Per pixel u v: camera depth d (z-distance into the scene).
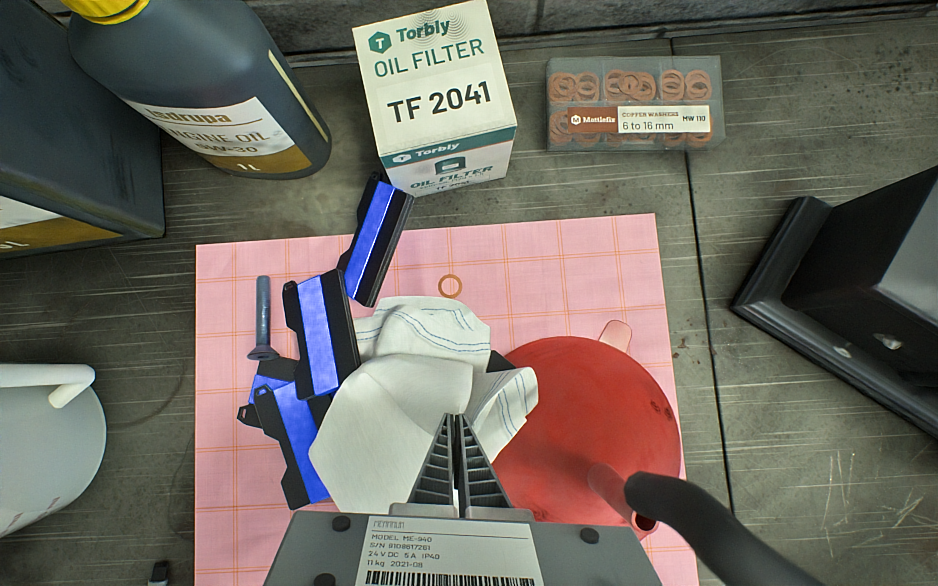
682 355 0.418
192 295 0.441
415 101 0.345
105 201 0.371
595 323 0.422
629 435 0.339
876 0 0.440
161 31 0.263
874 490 0.398
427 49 0.350
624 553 0.167
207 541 0.412
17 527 0.367
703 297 0.426
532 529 0.176
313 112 0.396
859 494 0.399
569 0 0.415
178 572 0.412
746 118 0.442
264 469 0.418
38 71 0.324
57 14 0.395
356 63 0.464
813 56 0.447
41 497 0.366
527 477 0.348
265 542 0.410
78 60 0.289
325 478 0.381
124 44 0.264
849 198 0.429
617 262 0.428
